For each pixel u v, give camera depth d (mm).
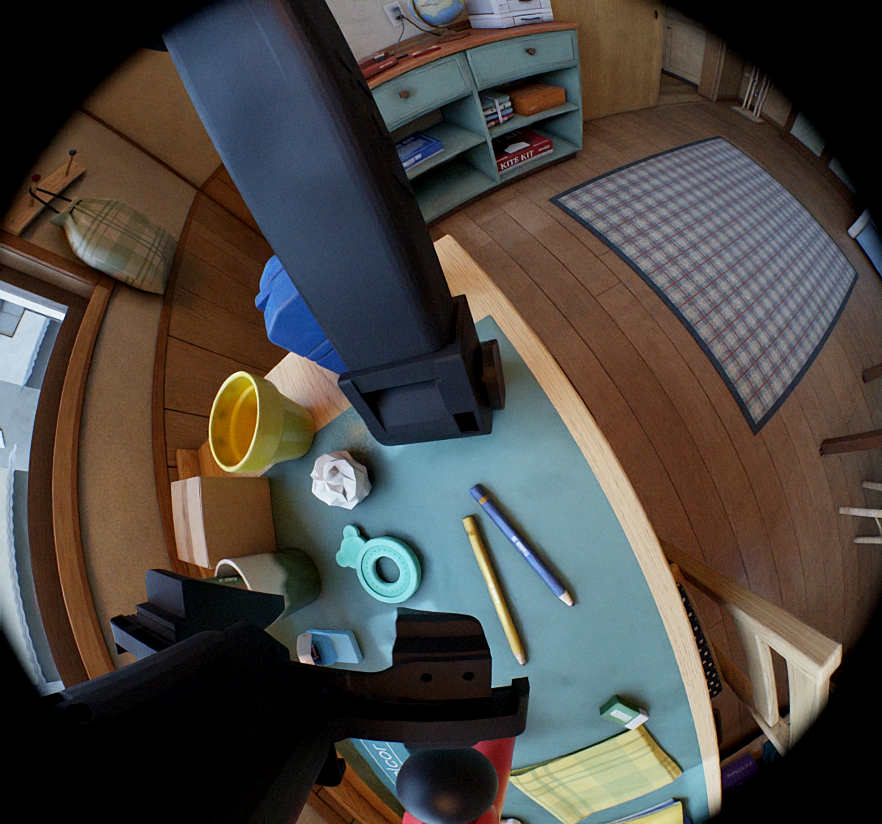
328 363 254
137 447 317
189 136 494
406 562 250
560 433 232
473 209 1184
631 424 841
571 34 345
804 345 553
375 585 256
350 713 57
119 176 314
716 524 670
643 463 808
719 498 681
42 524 125
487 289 276
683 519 724
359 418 301
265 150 54
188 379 480
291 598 239
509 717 52
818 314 503
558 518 222
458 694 59
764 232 631
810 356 536
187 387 470
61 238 173
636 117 931
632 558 193
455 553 246
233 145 50
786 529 527
